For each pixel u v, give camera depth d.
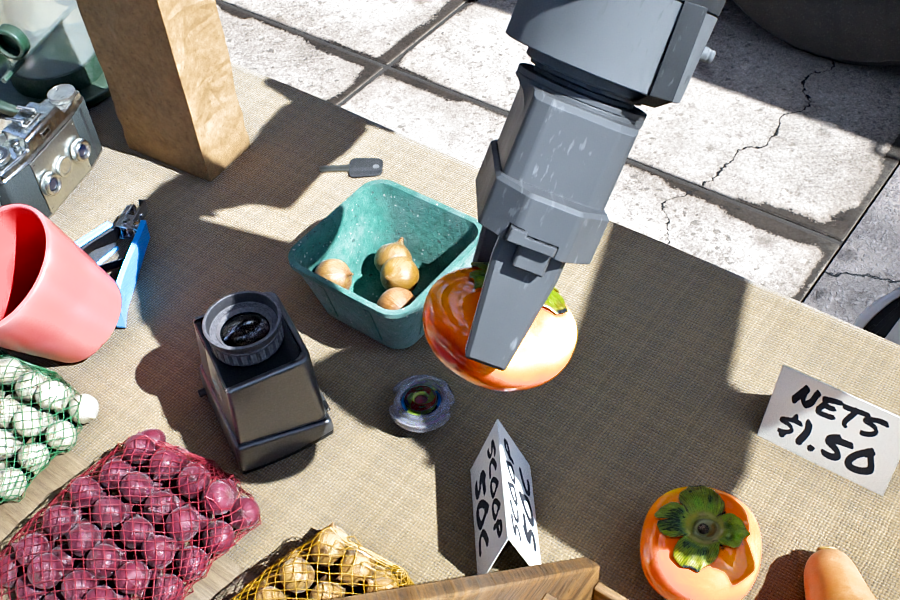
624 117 0.495
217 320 0.753
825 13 2.237
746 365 0.812
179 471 0.769
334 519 0.748
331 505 0.755
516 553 0.720
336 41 2.502
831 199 2.029
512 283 0.496
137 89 0.967
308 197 0.977
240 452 0.761
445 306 0.533
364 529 0.741
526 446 0.777
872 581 0.688
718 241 1.976
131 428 0.814
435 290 0.545
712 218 2.017
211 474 0.780
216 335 0.749
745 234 1.983
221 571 0.727
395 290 0.812
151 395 0.834
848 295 1.865
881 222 1.978
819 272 1.908
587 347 0.835
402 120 2.284
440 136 2.239
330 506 0.755
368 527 0.741
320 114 1.059
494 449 0.719
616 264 0.893
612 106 0.489
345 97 2.359
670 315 0.851
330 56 2.463
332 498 0.759
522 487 0.728
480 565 0.708
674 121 2.218
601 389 0.807
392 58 2.443
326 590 0.665
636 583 0.699
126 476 0.733
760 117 2.206
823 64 2.311
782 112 2.212
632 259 0.896
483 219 0.491
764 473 0.748
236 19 2.596
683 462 0.759
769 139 2.158
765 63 2.328
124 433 0.811
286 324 0.768
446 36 2.483
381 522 0.743
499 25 2.498
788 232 1.978
